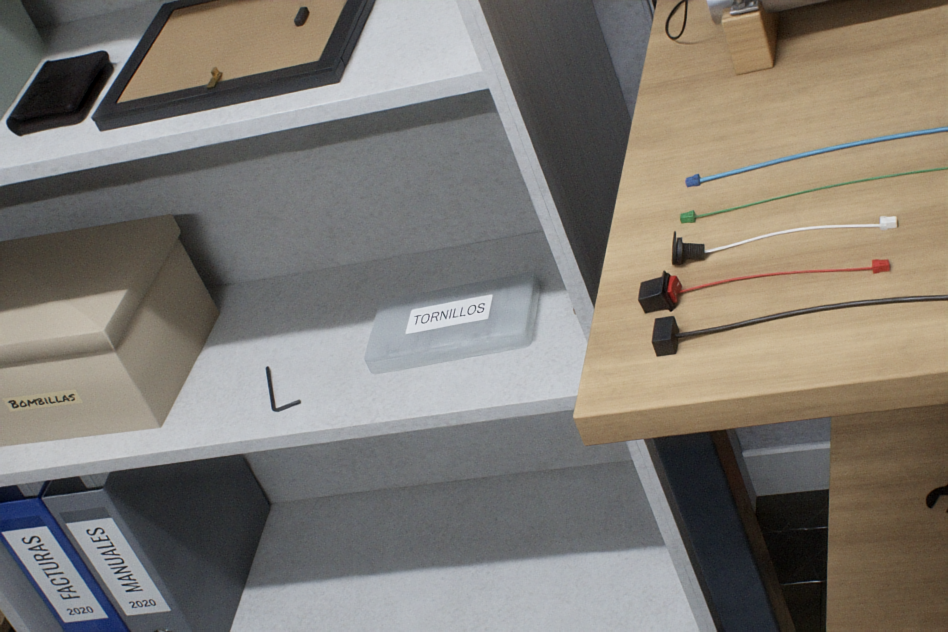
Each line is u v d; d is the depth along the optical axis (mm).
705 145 1269
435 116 1779
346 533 2118
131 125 1538
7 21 1684
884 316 1050
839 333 1051
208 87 1503
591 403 1078
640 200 1241
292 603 2051
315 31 1526
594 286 1532
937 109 1204
